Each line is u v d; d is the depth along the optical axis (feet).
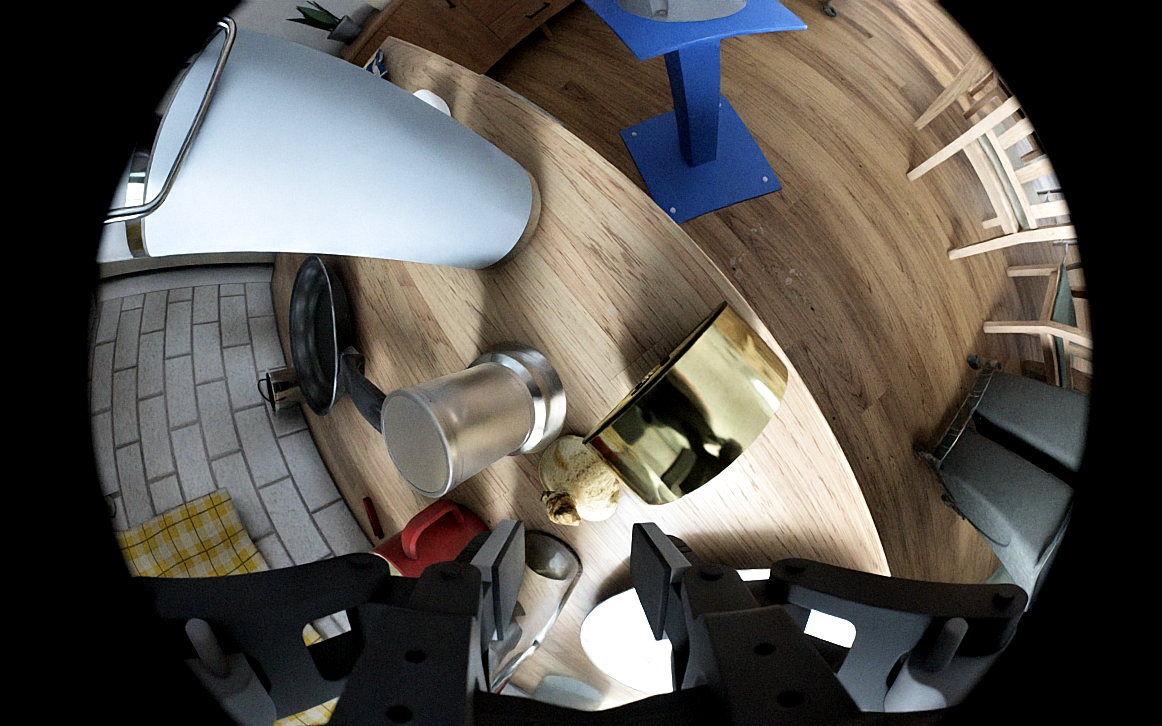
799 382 0.463
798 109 2.267
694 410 0.279
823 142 2.270
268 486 0.880
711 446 0.275
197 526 0.326
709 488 0.551
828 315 2.706
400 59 0.684
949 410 2.054
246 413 0.941
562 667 0.861
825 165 2.347
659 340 0.544
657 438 0.292
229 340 0.973
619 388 0.585
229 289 1.048
